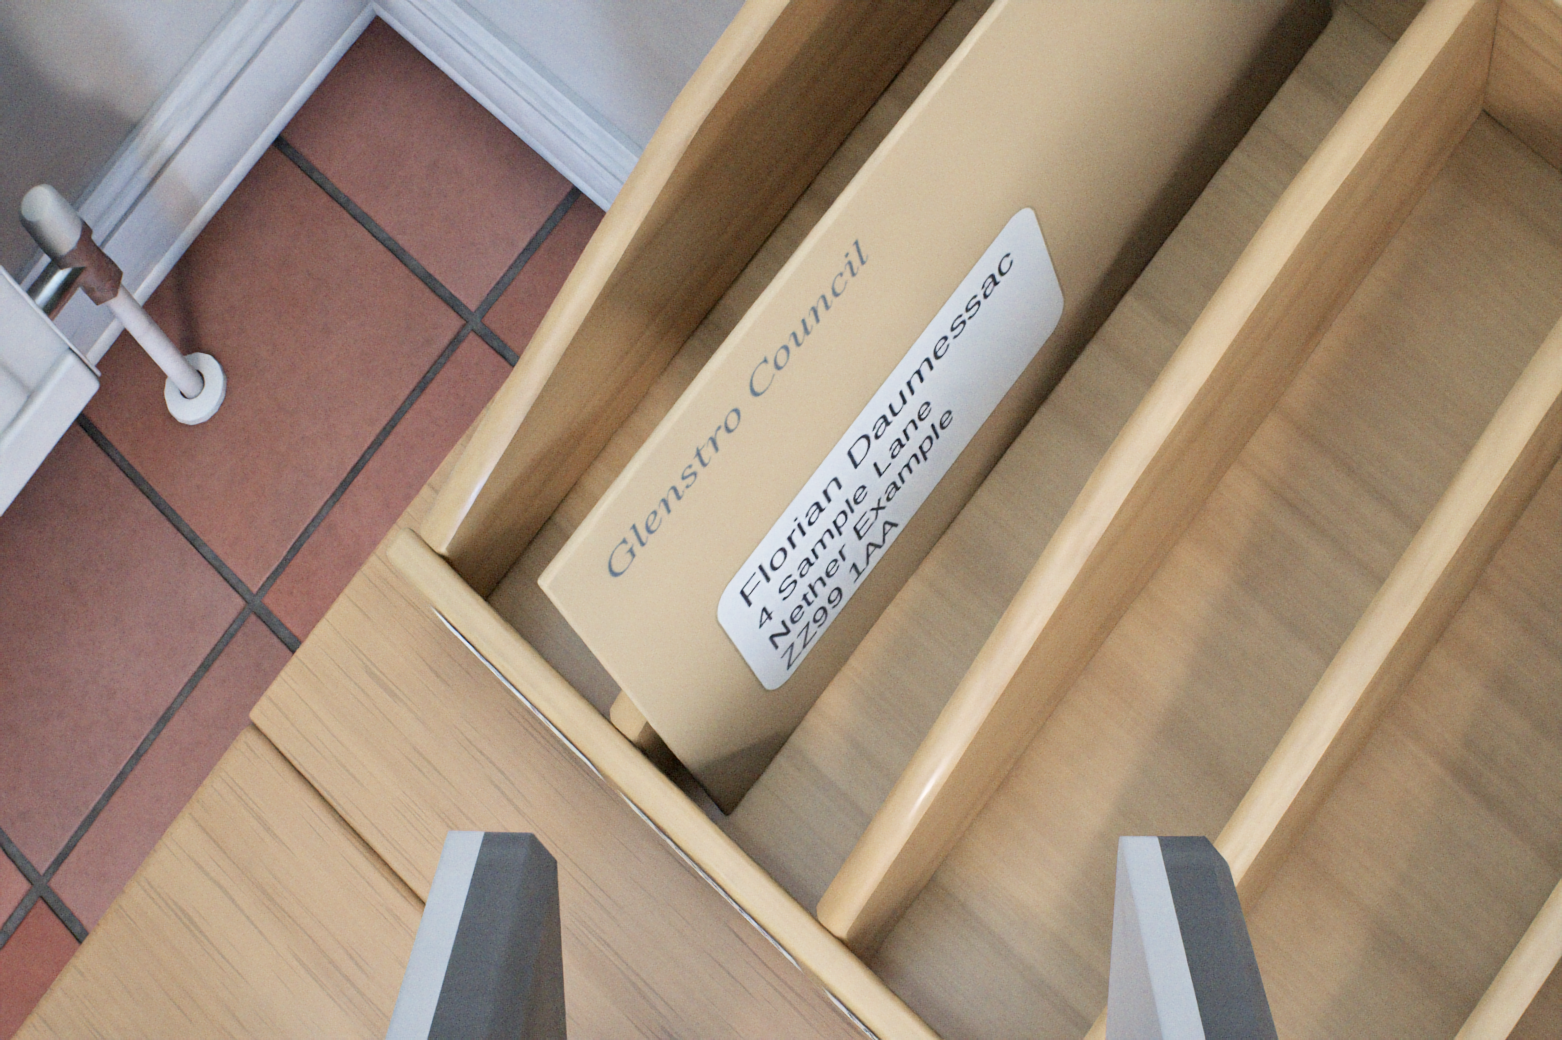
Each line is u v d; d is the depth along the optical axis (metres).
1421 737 0.529
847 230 0.469
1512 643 0.532
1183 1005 0.176
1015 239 0.518
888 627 0.554
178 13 1.429
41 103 1.371
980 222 0.504
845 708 0.550
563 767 0.564
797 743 0.549
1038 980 0.527
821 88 0.561
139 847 1.430
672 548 0.477
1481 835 0.521
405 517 0.587
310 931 0.561
